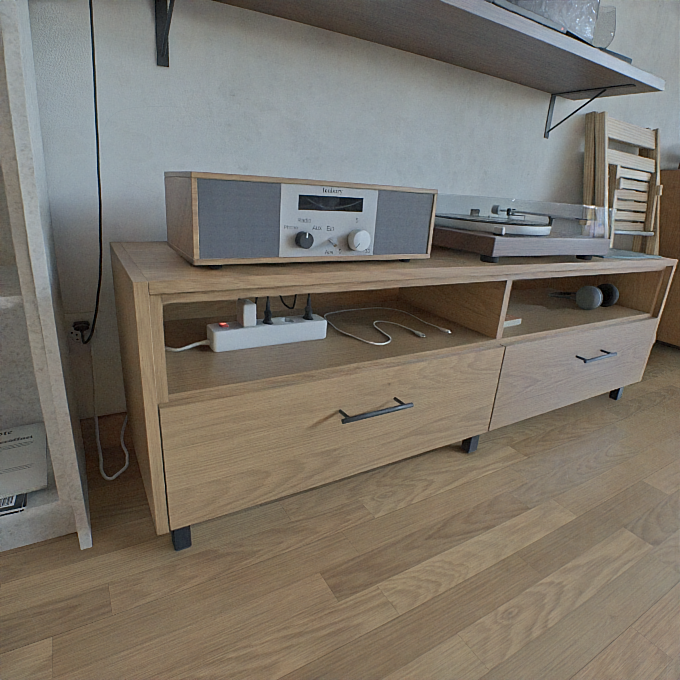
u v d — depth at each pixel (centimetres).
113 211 91.1
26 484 72.9
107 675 56.3
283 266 73.7
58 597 66.5
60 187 85.0
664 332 193.5
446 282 87.8
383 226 79.2
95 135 85.2
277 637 63.5
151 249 82.4
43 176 73.9
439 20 90.6
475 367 97.9
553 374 116.0
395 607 69.5
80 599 66.6
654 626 67.8
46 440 85.9
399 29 97.6
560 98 147.2
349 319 109.8
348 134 112.4
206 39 89.5
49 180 83.7
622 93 134.5
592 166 156.3
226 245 65.9
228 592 70.1
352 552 79.9
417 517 89.8
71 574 70.8
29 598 65.9
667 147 191.5
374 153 118.0
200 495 71.9
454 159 132.3
